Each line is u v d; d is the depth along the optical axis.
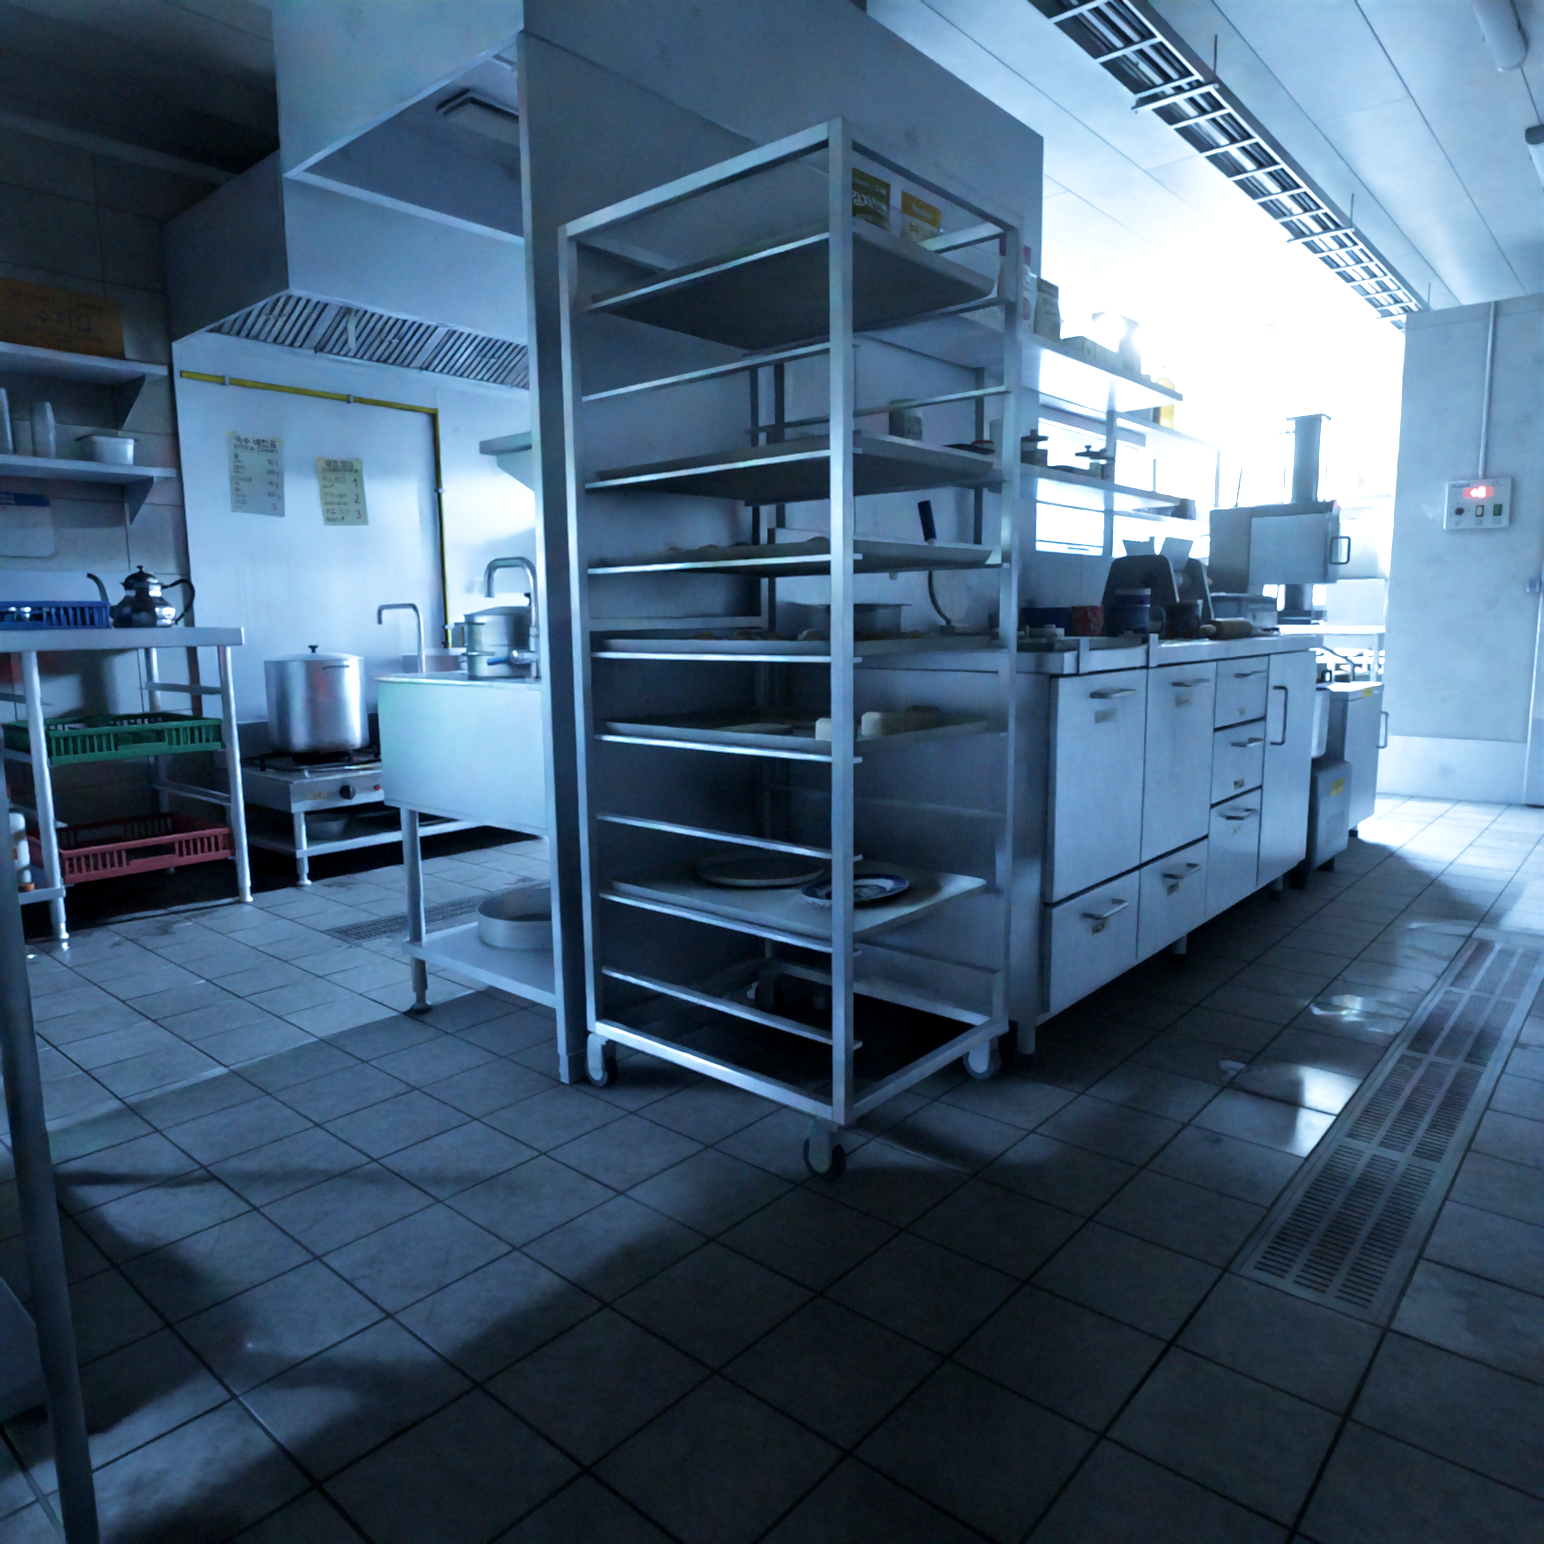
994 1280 1.502
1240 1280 1.492
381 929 3.389
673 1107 2.051
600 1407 1.266
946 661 2.175
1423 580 5.269
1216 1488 1.134
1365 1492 1.124
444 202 2.766
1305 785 3.388
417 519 4.719
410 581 4.720
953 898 1.958
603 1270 1.537
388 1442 1.215
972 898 2.201
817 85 2.457
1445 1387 1.276
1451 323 5.067
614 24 2.013
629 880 2.151
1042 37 3.129
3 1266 1.553
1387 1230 1.608
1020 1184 1.756
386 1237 1.623
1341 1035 2.353
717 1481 1.154
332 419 4.392
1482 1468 1.152
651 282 1.842
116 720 3.692
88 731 3.203
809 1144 1.769
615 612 2.143
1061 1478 1.152
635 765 2.219
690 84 2.168
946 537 3.029
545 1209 1.700
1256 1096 2.064
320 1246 1.601
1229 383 7.621
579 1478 1.161
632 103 2.062
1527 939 3.020
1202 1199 1.702
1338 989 2.644
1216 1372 1.310
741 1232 1.629
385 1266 1.550
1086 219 4.593
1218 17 3.025
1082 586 3.564
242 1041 2.396
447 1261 1.561
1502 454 4.996
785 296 1.885
